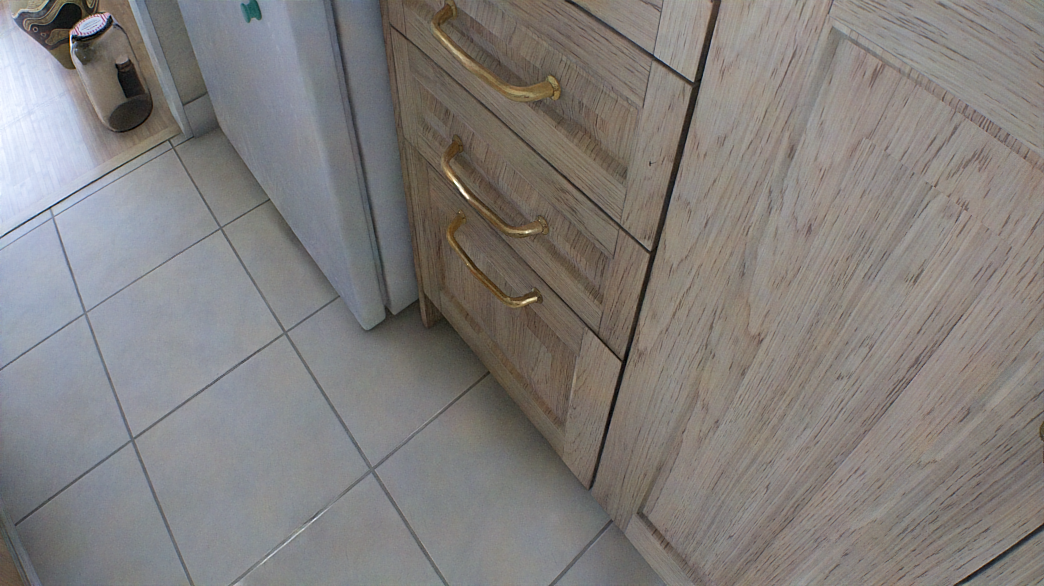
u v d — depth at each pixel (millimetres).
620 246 577
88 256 1296
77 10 1558
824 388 451
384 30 771
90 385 1116
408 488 1021
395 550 964
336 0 733
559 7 498
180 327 1194
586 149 556
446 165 717
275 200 1280
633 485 780
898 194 339
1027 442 329
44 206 1379
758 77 380
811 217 398
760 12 358
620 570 951
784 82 367
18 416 1074
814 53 343
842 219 377
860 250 376
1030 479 336
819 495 508
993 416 343
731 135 418
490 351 977
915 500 420
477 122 688
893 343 385
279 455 1049
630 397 687
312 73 765
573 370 789
